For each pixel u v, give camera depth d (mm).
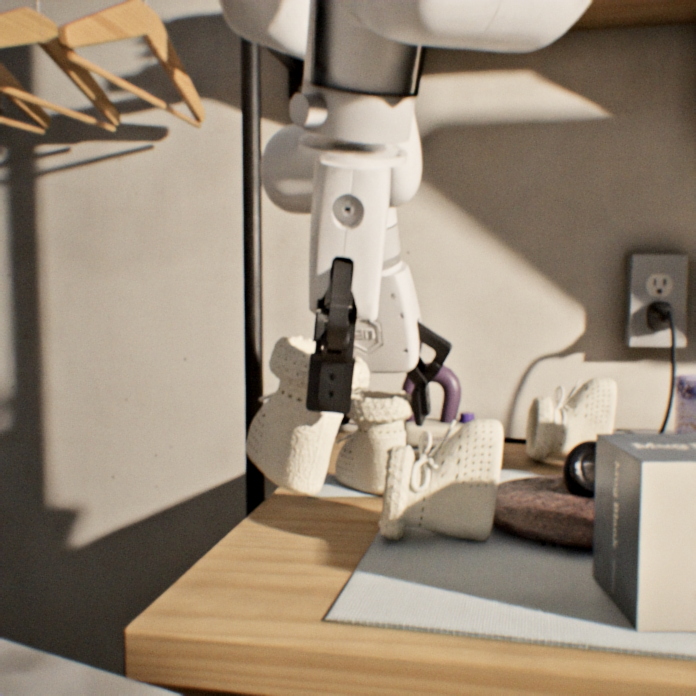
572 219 1117
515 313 1143
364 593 576
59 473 1314
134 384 1273
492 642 504
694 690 453
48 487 1320
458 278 1156
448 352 798
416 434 1020
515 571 619
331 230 498
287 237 1203
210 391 1248
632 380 1118
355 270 505
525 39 445
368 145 531
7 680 491
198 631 520
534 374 1145
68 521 1317
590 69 1096
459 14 401
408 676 487
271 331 1220
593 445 729
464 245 1150
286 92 1185
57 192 1274
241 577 614
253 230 950
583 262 1119
